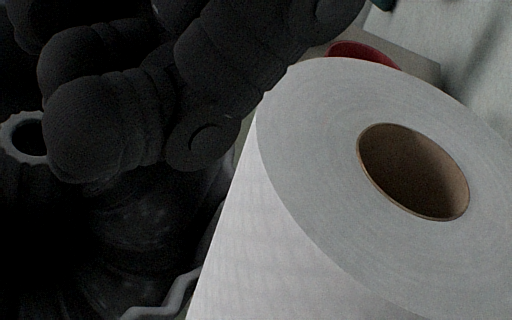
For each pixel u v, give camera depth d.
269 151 0.205
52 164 0.093
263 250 0.204
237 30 0.090
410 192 0.255
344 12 0.094
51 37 0.110
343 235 0.190
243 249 0.216
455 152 0.241
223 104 0.094
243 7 0.090
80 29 0.103
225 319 0.233
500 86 0.623
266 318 0.210
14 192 0.357
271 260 0.201
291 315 0.201
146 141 0.093
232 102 0.094
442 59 0.866
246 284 0.216
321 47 0.747
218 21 0.091
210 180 0.428
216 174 0.408
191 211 0.452
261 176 0.201
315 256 0.185
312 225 0.188
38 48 0.111
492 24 0.708
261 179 0.201
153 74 0.094
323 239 0.186
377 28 1.542
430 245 0.199
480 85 0.681
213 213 0.414
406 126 0.242
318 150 0.214
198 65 0.092
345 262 0.182
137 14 0.111
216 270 0.240
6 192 0.360
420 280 0.187
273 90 0.230
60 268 0.399
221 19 0.091
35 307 0.389
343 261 0.182
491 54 0.679
